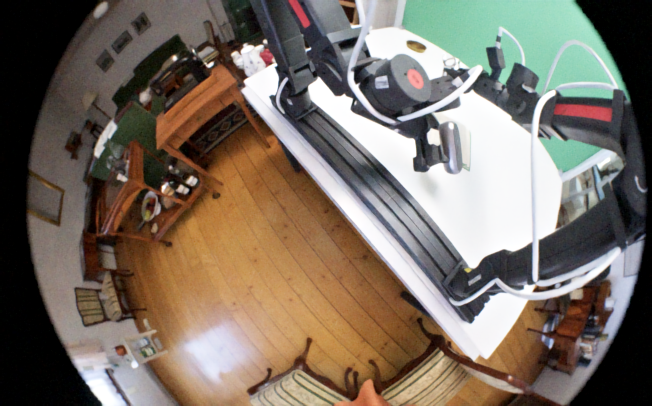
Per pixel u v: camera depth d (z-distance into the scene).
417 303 0.799
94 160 0.432
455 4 0.337
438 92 0.181
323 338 0.992
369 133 0.441
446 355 0.543
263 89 0.510
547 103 0.100
